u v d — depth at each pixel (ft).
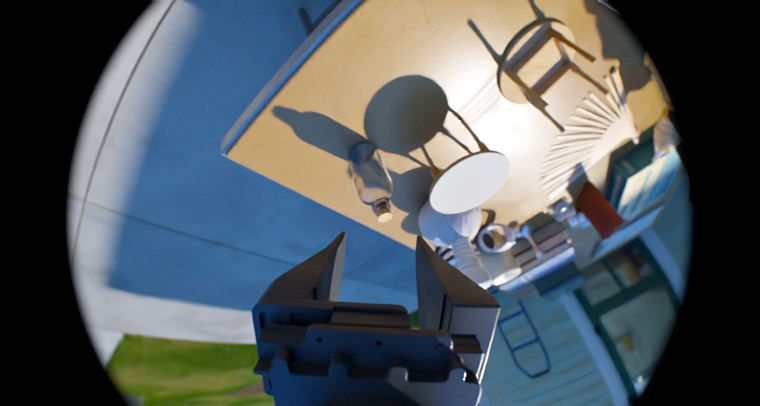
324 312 0.331
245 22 2.464
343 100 0.890
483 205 1.672
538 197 1.788
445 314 0.377
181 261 5.101
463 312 0.354
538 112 1.162
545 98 1.105
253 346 10.196
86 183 3.150
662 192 2.045
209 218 4.429
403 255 7.481
